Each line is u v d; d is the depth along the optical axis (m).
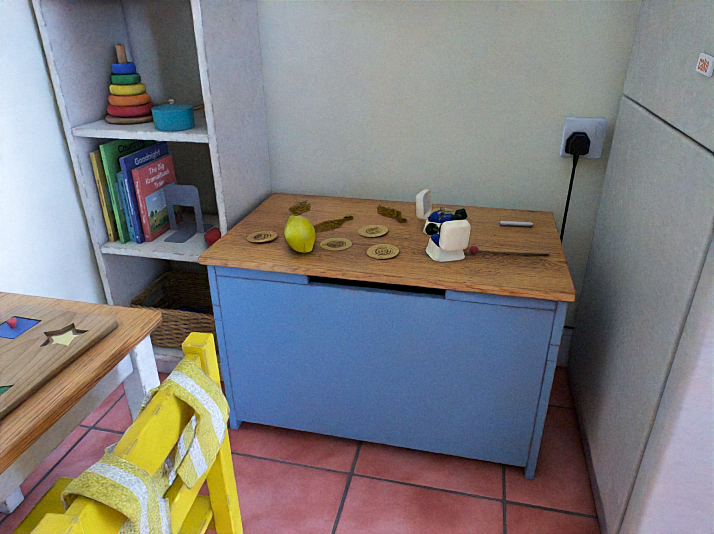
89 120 1.191
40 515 0.706
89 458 1.149
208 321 1.317
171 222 1.343
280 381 1.128
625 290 0.926
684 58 0.753
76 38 1.131
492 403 1.030
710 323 0.615
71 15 1.111
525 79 1.163
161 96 1.343
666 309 0.730
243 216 1.235
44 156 1.124
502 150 1.240
